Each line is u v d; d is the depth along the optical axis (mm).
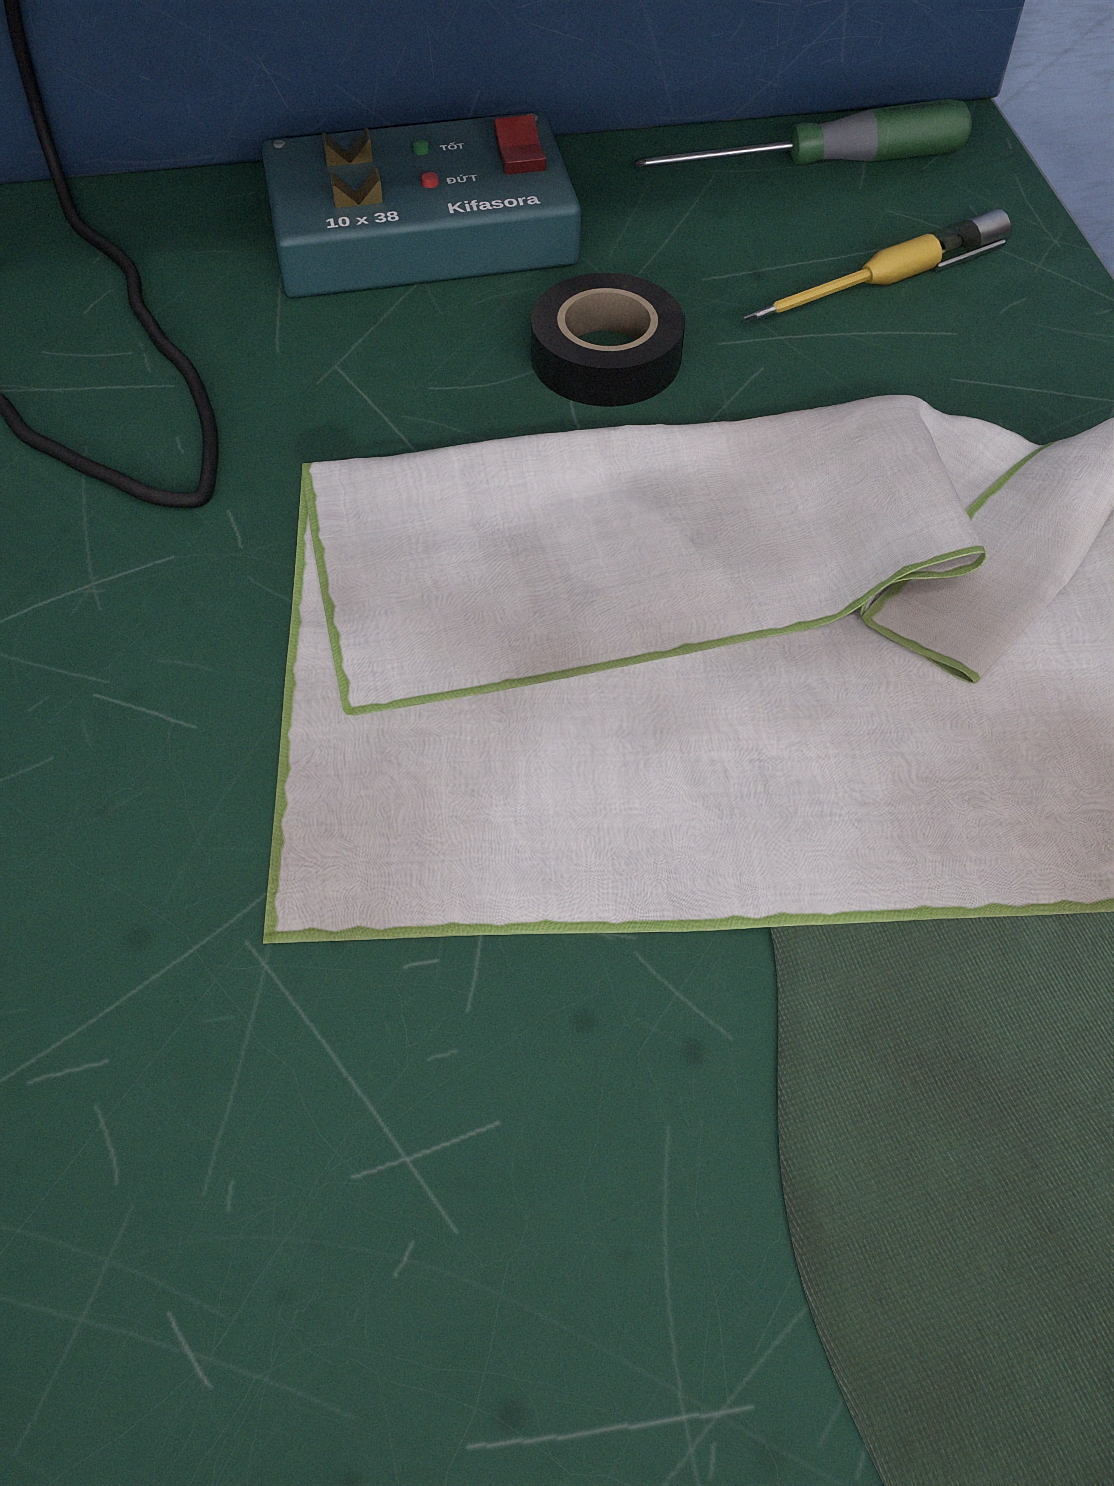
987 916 419
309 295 600
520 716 466
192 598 498
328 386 567
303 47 623
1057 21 694
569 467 530
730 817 440
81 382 568
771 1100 388
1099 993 406
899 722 463
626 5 633
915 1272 360
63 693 472
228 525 520
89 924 419
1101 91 730
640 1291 357
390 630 487
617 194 651
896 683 473
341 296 603
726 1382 345
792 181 658
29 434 540
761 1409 341
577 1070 393
